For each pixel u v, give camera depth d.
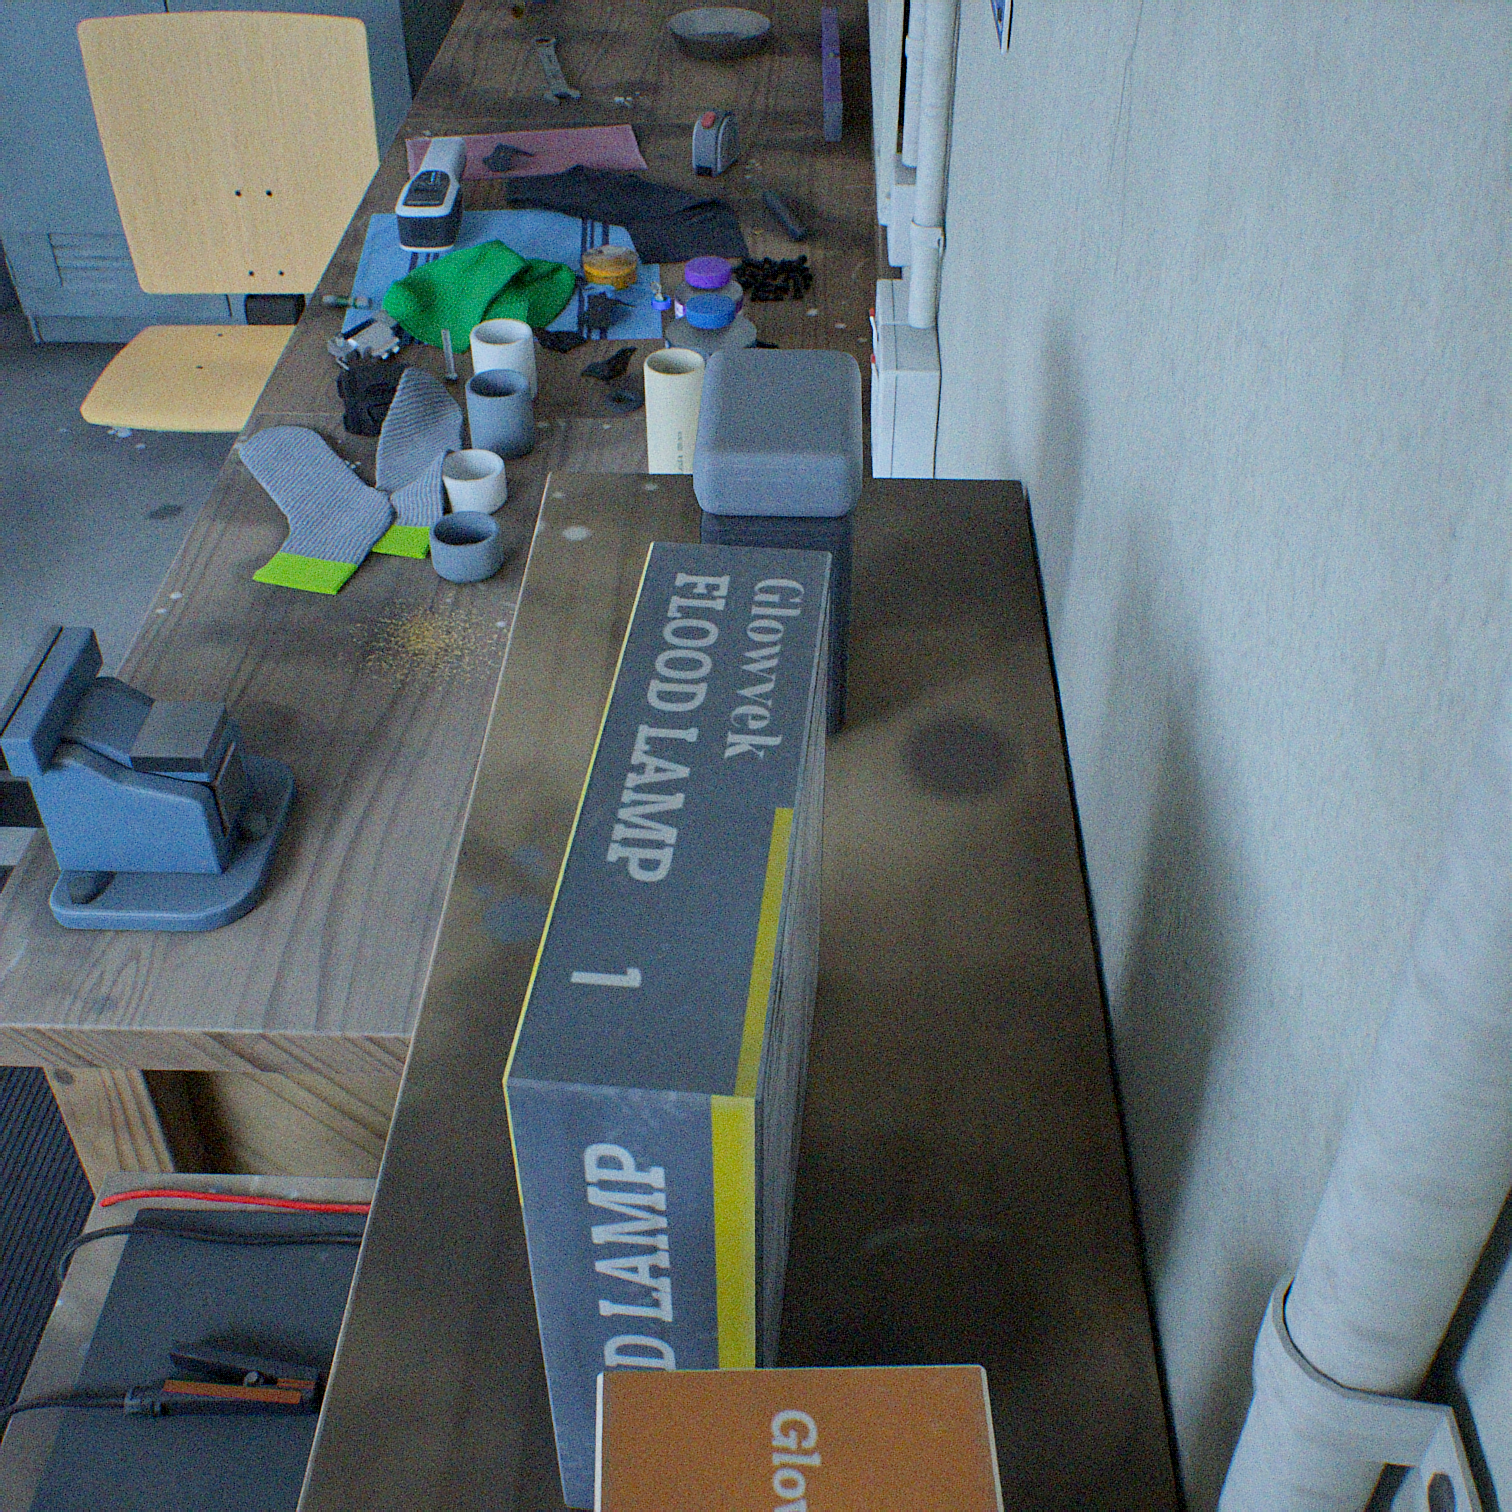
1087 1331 0.425
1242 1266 0.350
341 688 1.401
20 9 3.323
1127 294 0.503
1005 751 0.594
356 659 1.431
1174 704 0.427
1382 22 0.280
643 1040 0.303
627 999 0.310
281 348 2.877
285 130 2.790
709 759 0.361
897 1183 0.459
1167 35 0.453
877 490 0.722
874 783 0.581
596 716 0.608
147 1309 1.013
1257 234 0.356
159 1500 0.926
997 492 0.721
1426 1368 0.234
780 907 0.328
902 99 1.643
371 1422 0.407
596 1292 0.334
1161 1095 0.432
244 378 2.762
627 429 1.718
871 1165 0.463
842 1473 0.275
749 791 0.353
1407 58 0.267
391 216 2.108
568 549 0.688
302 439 1.690
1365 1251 0.217
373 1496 0.394
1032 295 0.724
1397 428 0.268
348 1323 0.427
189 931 1.192
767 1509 0.270
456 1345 0.422
